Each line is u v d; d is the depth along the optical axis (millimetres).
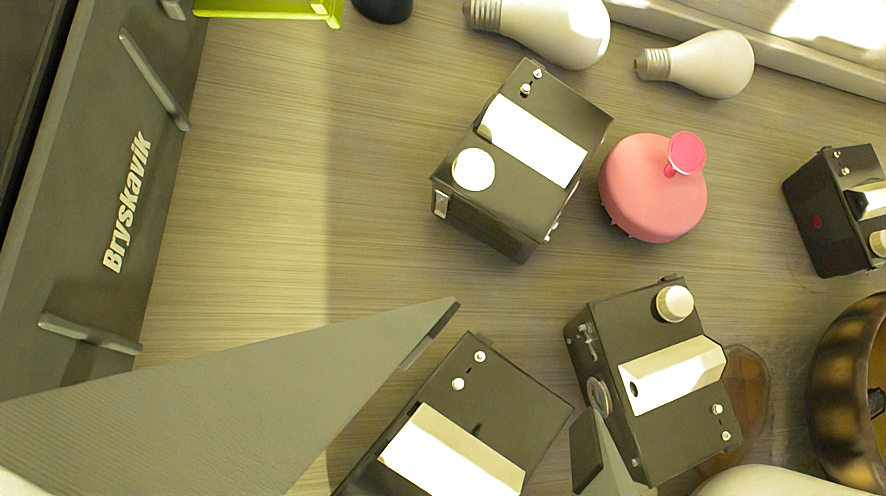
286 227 279
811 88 535
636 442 269
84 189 185
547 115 306
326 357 65
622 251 371
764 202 451
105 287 203
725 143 452
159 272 250
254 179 280
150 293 246
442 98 344
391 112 325
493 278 322
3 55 198
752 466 304
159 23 232
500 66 372
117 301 213
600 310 283
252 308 261
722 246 414
